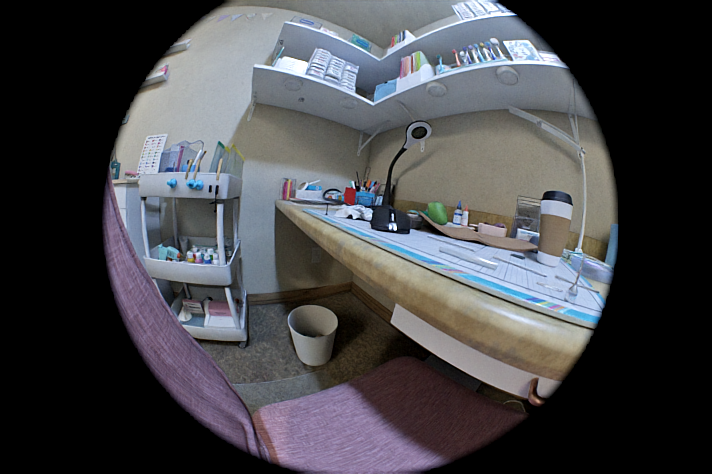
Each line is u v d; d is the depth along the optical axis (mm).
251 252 832
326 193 969
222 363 345
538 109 261
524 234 263
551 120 225
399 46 559
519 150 398
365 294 1167
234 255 560
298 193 845
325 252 1136
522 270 111
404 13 491
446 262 133
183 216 538
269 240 892
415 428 99
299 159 911
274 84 519
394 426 111
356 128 1072
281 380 407
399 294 128
